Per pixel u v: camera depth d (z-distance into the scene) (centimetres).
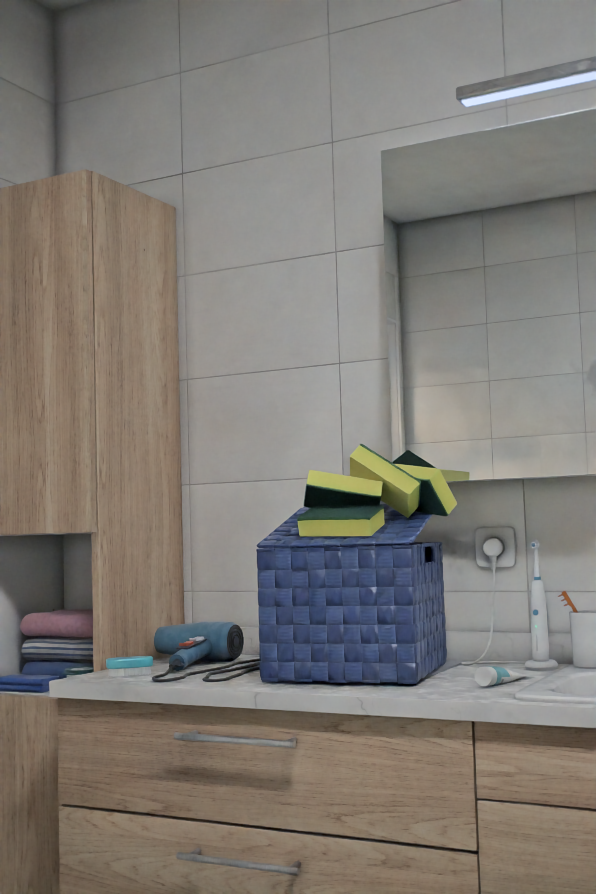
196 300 259.2
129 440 240.7
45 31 280.6
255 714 191.3
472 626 223.7
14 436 238.3
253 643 245.2
